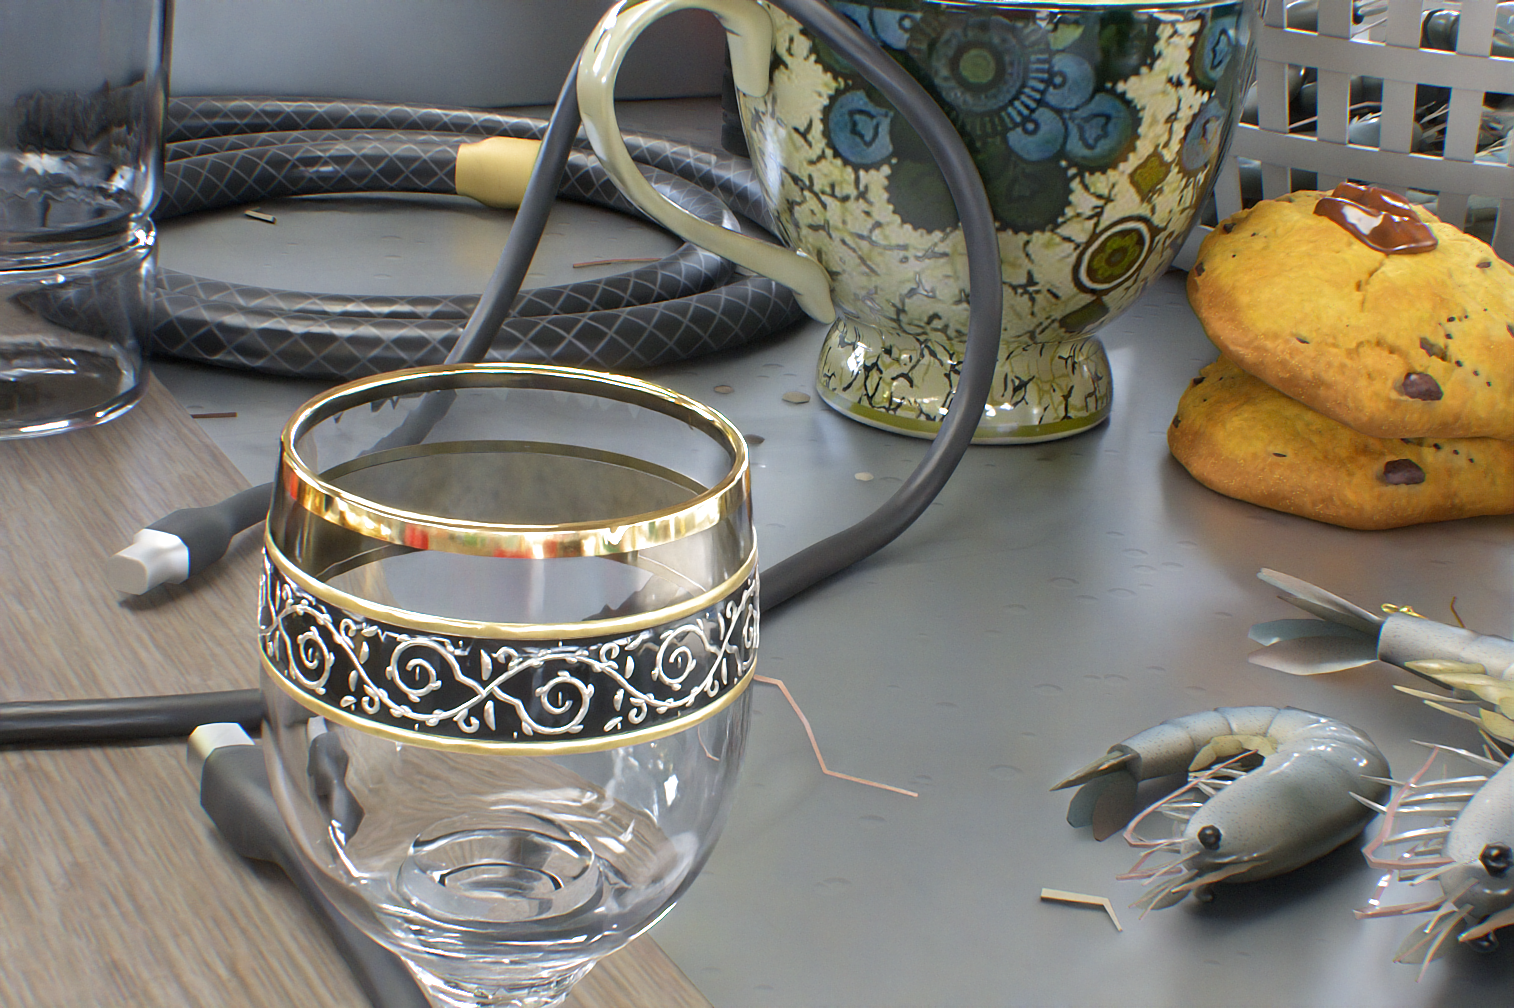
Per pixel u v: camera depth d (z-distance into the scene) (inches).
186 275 25.23
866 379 23.94
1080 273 22.84
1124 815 17.34
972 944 15.82
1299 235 22.72
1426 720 19.00
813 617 20.11
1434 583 21.38
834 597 20.47
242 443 22.83
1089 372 24.11
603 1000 14.95
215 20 32.53
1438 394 21.84
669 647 10.03
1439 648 19.03
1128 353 26.44
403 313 24.78
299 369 24.21
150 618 19.31
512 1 34.07
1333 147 26.51
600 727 9.96
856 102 22.17
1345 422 21.90
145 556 19.36
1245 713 17.97
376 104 32.00
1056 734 18.49
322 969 15.07
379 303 24.81
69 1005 14.55
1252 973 15.67
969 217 21.91
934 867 16.66
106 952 15.08
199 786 16.99
